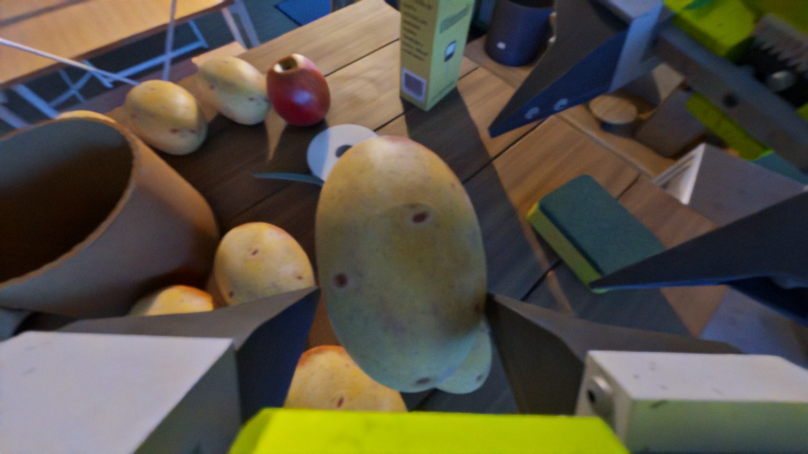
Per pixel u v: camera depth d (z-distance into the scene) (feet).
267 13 6.691
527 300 0.834
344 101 1.199
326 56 1.330
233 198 0.983
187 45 6.128
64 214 0.835
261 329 0.208
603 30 0.370
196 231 0.798
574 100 0.449
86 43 2.307
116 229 0.585
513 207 0.976
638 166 4.114
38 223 0.780
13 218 0.730
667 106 3.780
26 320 0.799
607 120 4.212
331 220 0.324
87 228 0.899
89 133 0.735
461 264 0.311
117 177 0.874
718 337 1.054
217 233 0.894
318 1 6.894
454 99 1.208
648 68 0.443
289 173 0.969
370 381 0.600
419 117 1.159
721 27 0.341
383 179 0.321
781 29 0.291
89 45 2.296
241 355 0.181
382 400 0.583
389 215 0.304
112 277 0.628
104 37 2.344
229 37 6.264
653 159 4.164
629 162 4.177
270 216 0.952
